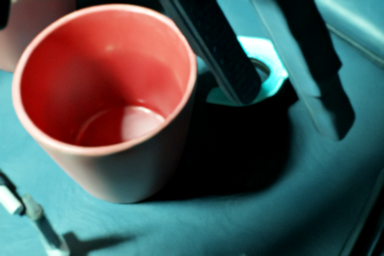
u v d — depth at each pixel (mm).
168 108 461
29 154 475
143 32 423
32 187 460
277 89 465
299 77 260
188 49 393
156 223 440
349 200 441
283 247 426
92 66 446
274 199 445
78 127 469
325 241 426
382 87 492
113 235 438
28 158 473
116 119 476
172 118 368
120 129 471
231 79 314
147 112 477
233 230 435
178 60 413
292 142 467
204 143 471
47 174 465
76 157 366
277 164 459
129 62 448
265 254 424
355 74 499
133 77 459
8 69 507
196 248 429
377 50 526
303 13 239
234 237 432
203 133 475
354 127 472
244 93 323
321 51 254
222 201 446
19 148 478
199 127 478
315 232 430
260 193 448
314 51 250
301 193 446
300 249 424
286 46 246
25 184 462
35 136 368
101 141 466
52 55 417
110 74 457
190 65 388
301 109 482
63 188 458
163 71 438
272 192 447
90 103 468
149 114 476
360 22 529
